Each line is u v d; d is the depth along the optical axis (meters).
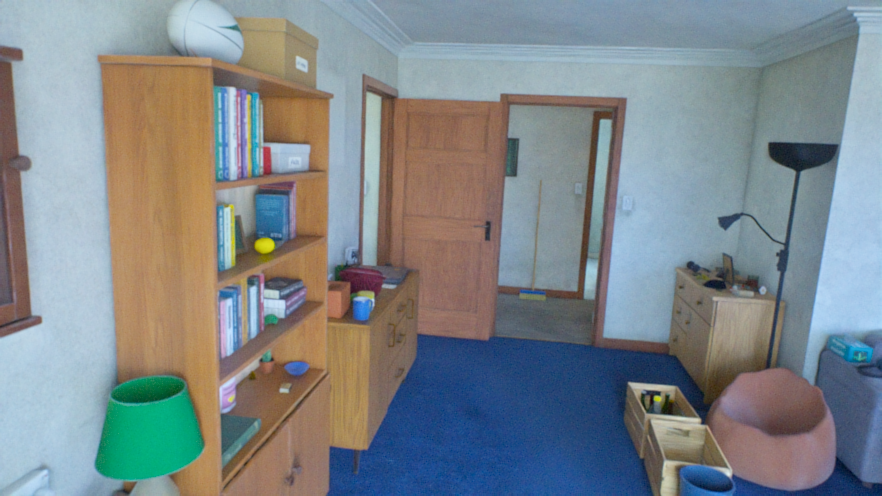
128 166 1.485
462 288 4.870
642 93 4.522
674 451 3.034
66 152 1.385
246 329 1.886
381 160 4.839
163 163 1.469
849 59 3.181
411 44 4.584
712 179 4.552
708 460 2.896
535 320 5.588
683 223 4.640
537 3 3.177
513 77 4.646
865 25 3.078
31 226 1.300
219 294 1.705
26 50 1.255
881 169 3.193
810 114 3.575
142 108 1.452
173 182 1.474
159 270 1.522
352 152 3.686
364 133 3.871
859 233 3.264
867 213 3.240
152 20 1.662
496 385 4.008
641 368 4.458
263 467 1.853
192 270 1.507
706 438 2.959
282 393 2.217
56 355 1.399
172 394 1.531
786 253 3.346
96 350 1.533
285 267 2.414
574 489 2.814
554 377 4.199
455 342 4.850
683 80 4.463
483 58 4.648
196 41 1.499
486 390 3.917
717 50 4.250
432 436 3.262
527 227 6.425
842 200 3.248
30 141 1.282
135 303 1.549
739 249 4.563
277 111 2.307
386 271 3.629
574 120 6.160
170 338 1.551
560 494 2.767
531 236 6.435
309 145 2.288
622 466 3.042
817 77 3.521
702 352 3.919
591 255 9.025
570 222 6.346
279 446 1.973
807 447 2.807
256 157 1.780
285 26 1.862
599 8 3.222
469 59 4.669
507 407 3.674
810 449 2.809
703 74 4.435
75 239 1.432
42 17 1.290
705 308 3.922
